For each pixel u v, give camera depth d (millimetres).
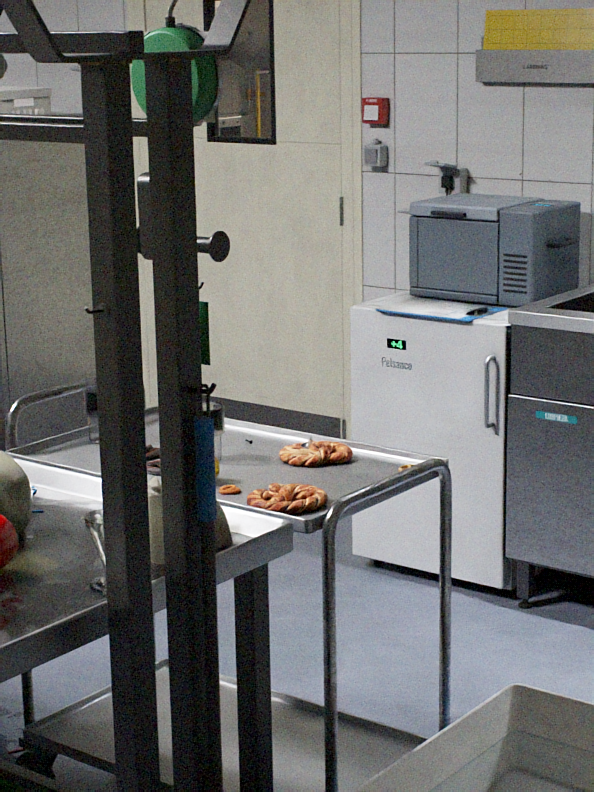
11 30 6272
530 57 4850
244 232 5742
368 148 5277
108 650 4374
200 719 2406
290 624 4536
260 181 5648
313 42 5384
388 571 4950
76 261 5844
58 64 6151
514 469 4498
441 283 4819
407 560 4843
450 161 5145
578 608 4616
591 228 4882
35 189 5633
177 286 2233
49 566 2598
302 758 3313
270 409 5835
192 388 2283
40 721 3478
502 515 4597
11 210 5555
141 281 6102
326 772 2943
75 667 4264
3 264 5558
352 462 3227
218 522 2670
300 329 5673
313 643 4396
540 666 4214
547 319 4331
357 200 5397
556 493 4428
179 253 2226
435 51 5096
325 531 2829
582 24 4754
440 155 5164
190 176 2223
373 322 4740
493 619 4545
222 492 3026
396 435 4773
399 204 5302
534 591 4757
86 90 2090
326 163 5453
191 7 5682
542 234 4631
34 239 5661
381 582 4856
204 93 2433
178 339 2251
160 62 2165
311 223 5546
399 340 4694
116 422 2182
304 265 5603
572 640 4383
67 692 4107
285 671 4213
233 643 4406
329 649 2880
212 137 5741
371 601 4701
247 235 5736
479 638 4409
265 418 5859
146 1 5807
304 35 5401
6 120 2394
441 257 4800
